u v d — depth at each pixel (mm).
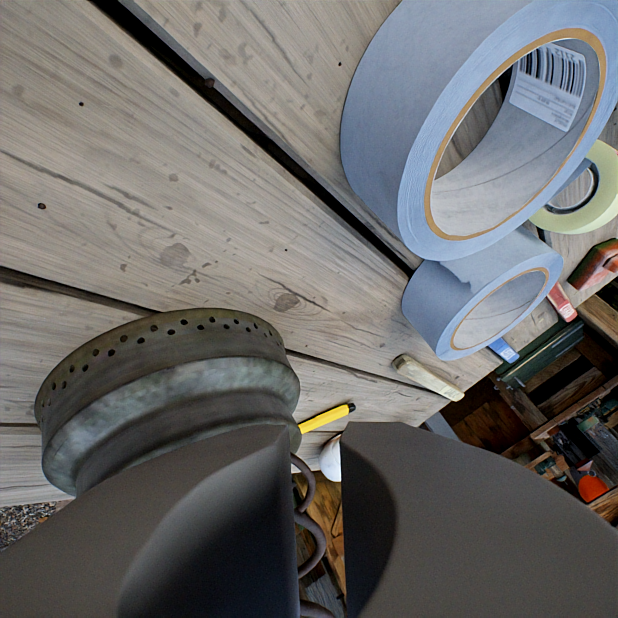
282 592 76
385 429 86
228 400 179
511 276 233
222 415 171
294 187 167
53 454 169
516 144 183
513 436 3215
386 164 134
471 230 178
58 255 140
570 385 1861
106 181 129
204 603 53
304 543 3941
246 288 200
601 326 1390
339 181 175
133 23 185
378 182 144
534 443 2888
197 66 117
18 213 123
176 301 184
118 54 105
